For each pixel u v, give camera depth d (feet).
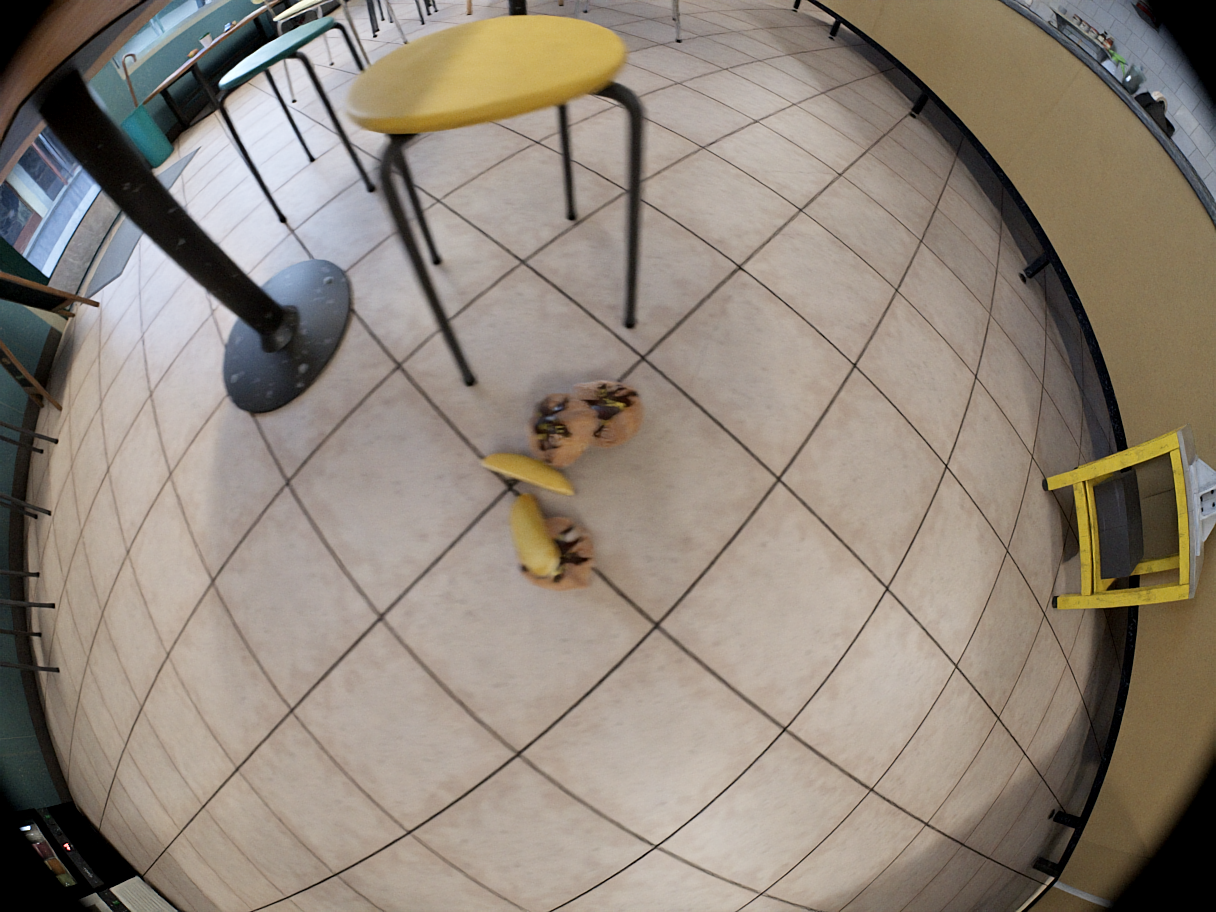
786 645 1.782
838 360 2.262
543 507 1.962
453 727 1.614
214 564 1.747
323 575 1.801
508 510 1.952
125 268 2.552
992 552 1.913
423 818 1.413
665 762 1.595
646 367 2.192
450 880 1.263
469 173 2.648
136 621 1.509
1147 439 1.201
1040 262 2.408
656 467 2.036
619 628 1.805
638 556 1.908
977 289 2.608
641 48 3.533
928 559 1.909
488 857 1.354
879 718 1.627
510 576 1.860
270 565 1.787
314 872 1.110
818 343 2.290
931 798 1.375
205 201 2.770
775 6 5.200
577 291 2.323
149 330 2.244
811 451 2.086
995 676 1.634
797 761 1.574
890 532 1.959
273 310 1.983
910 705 1.637
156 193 0.845
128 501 1.781
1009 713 1.515
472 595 1.825
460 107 0.776
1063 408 2.311
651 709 1.686
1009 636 1.719
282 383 2.075
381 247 2.420
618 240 2.453
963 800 1.312
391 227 2.478
